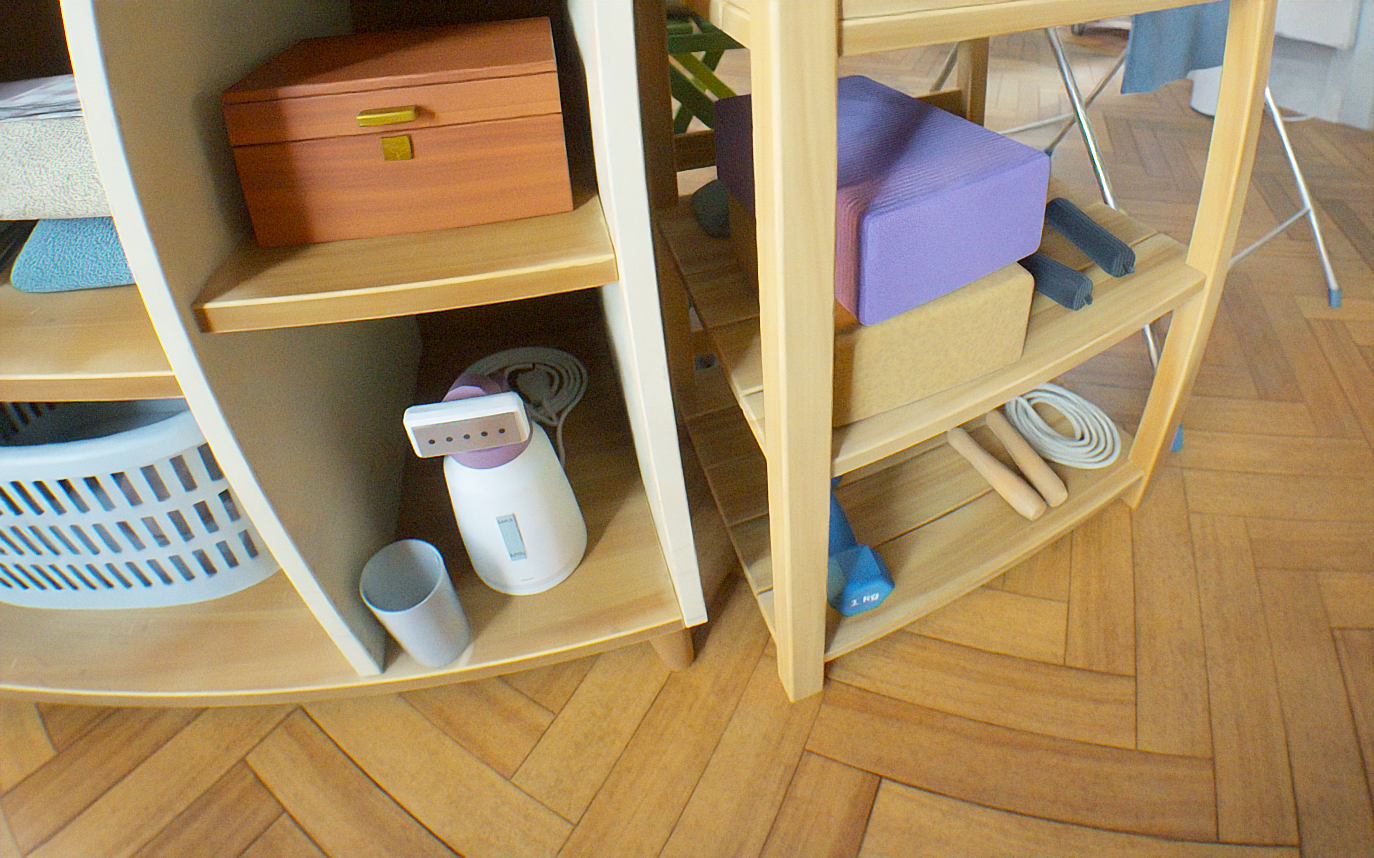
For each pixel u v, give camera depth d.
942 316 0.343
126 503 0.238
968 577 0.415
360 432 0.385
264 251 0.273
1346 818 0.173
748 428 0.605
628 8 0.271
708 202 0.587
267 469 0.242
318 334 0.360
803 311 0.275
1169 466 0.548
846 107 0.480
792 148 0.258
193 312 0.219
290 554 0.239
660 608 0.356
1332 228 0.956
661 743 0.314
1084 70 2.107
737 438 0.591
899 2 0.274
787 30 0.248
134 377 0.206
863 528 0.475
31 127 0.246
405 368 0.544
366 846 0.196
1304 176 1.176
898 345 0.335
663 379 0.309
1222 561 0.419
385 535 0.364
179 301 0.211
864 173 0.364
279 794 0.210
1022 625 0.402
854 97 0.503
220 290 0.234
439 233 0.313
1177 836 0.206
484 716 0.316
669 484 0.323
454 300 0.273
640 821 0.254
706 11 0.345
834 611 0.393
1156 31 0.708
